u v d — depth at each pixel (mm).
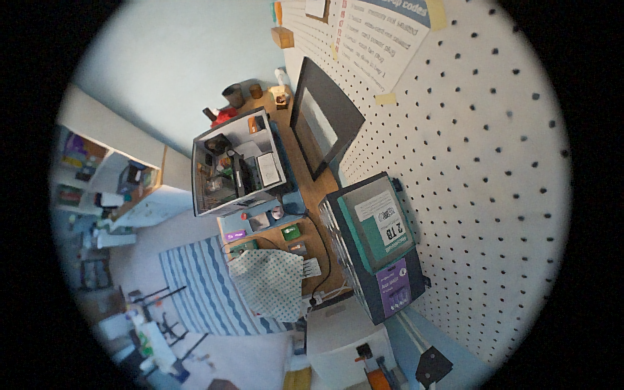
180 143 815
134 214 663
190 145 908
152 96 355
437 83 75
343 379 186
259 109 464
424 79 87
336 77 251
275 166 420
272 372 705
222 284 1099
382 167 244
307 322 439
